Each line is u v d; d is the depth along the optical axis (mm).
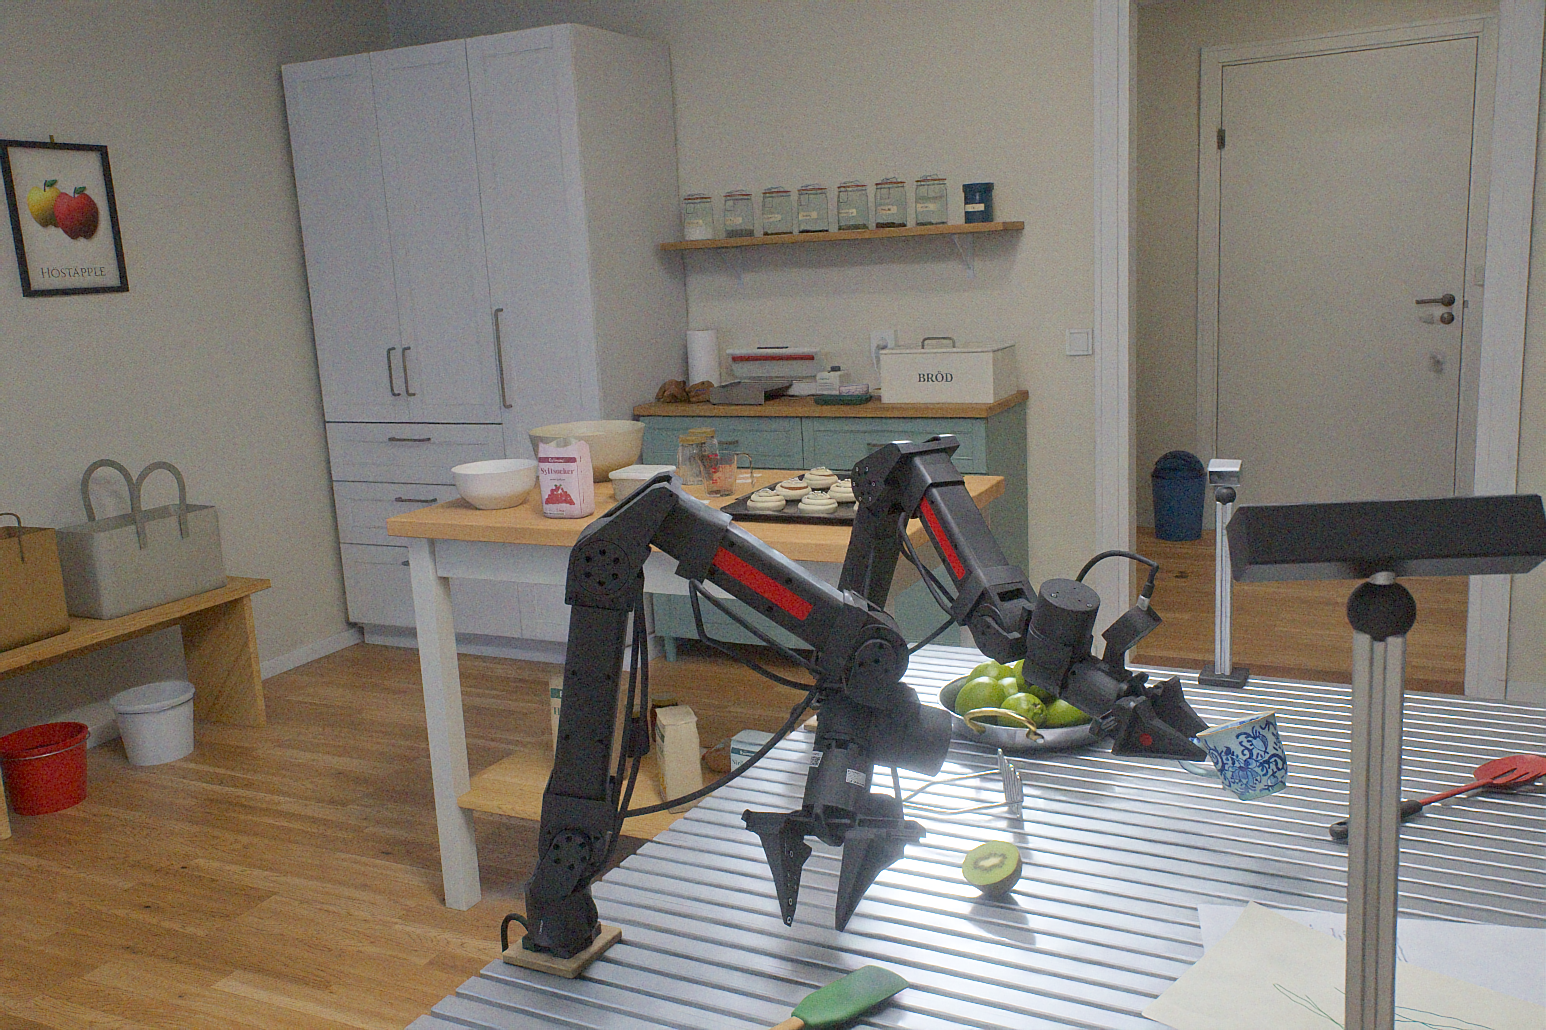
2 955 2847
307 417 4820
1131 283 4112
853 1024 1099
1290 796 1492
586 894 1219
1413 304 5634
